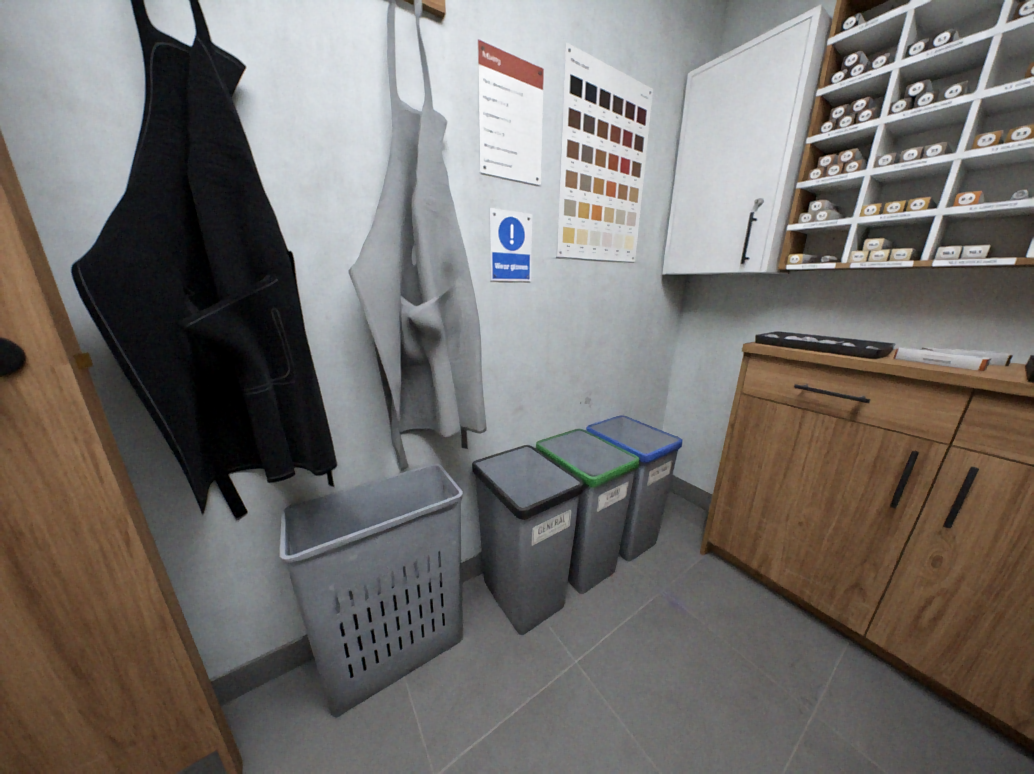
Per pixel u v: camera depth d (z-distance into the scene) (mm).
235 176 592
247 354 622
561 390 1304
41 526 464
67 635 507
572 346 1277
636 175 1236
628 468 1118
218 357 659
